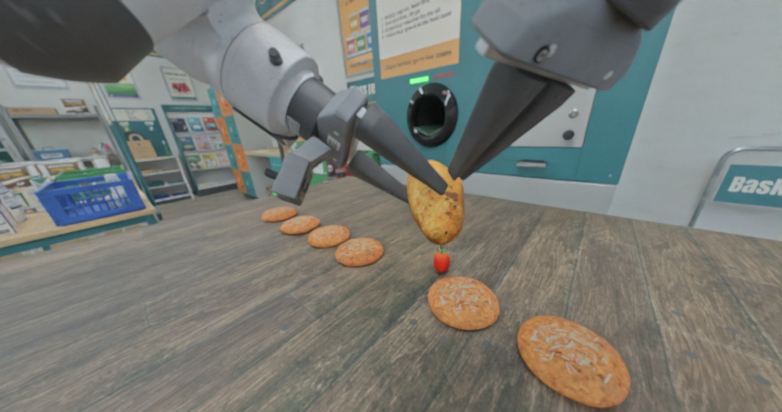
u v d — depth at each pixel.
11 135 3.133
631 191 1.304
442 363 0.254
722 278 0.357
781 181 0.938
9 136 2.965
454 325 0.291
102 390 0.245
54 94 3.330
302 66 0.220
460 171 0.217
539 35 0.109
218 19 0.185
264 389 0.238
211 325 0.321
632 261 0.409
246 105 0.217
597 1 0.106
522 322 0.299
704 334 0.270
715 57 1.000
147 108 4.030
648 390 0.219
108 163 2.709
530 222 0.581
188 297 0.378
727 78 0.998
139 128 4.006
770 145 0.985
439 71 0.925
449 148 1.005
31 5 0.102
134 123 3.951
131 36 0.135
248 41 0.196
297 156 0.221
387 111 1.148
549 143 0.772
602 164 0.707
